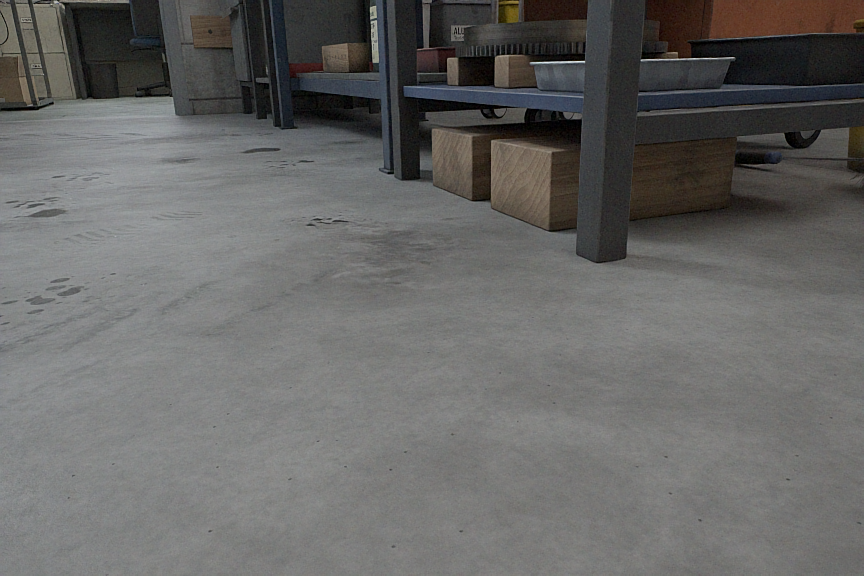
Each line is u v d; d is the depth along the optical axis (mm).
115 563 284
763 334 504
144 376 458
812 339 493
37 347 511
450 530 300
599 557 281
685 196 892
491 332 519
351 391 430
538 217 839
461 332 521
